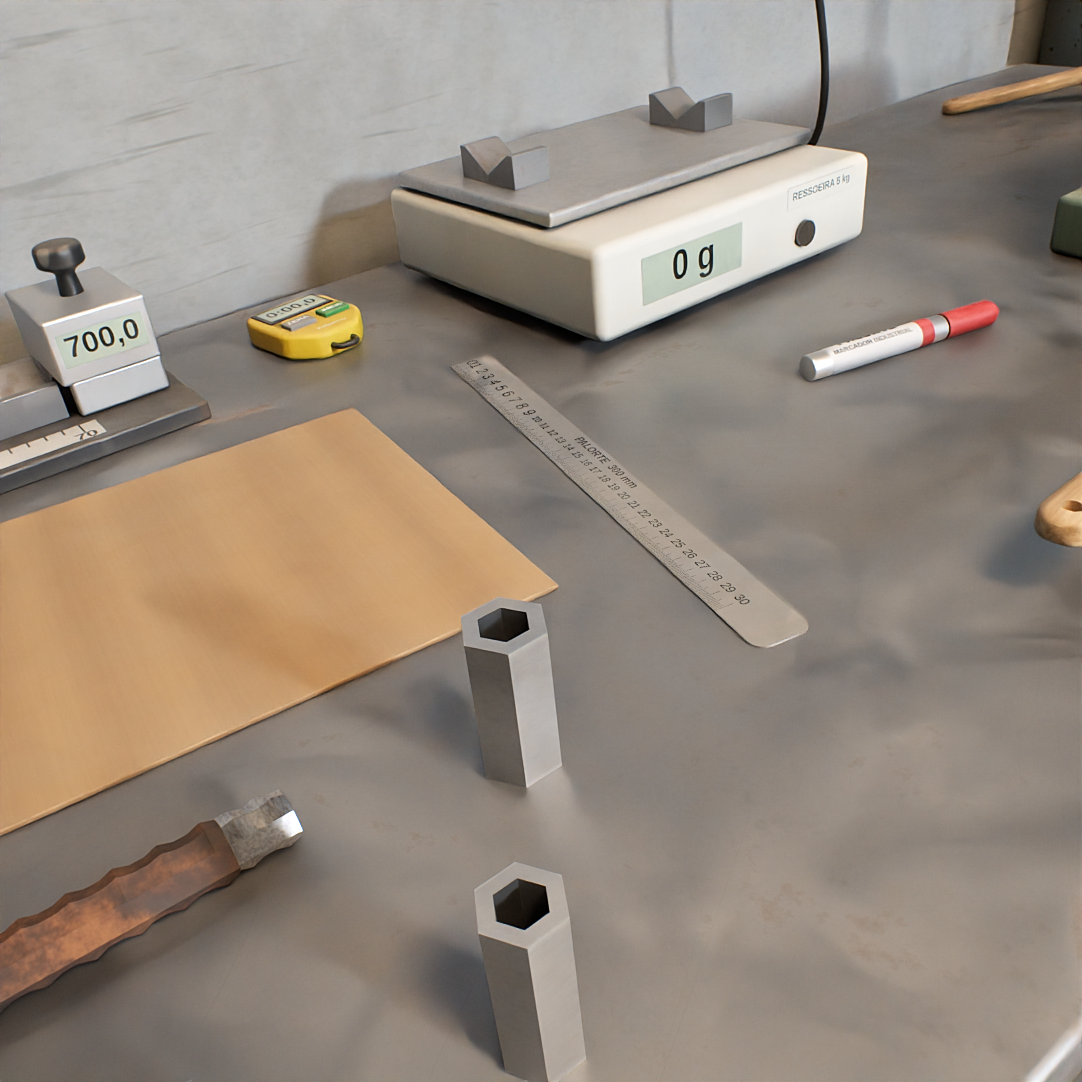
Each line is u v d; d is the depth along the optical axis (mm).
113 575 487
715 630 418
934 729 363
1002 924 298
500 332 699
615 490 513
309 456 569
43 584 487
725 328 670
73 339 589
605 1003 288
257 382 667
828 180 712
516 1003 252
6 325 726
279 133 788
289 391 651
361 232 863
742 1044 275
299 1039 288
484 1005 291
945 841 323
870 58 1155
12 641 451
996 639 398
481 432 580
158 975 309
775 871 320
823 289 711
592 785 355
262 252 818
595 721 381
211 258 795
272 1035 290
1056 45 1325
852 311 675
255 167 787
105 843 354
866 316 666
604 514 498
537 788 357
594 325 639
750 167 725
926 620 411
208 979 306
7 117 676
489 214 690
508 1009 255
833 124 1093
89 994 306
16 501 564
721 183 699
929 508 477
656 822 340
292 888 331
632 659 408
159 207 756
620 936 306
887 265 737
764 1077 268
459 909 319
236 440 600
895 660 394
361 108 819
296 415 621
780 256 712
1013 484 487
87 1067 287
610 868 326
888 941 296
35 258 593
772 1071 269
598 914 313
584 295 634
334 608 449
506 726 343
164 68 721
